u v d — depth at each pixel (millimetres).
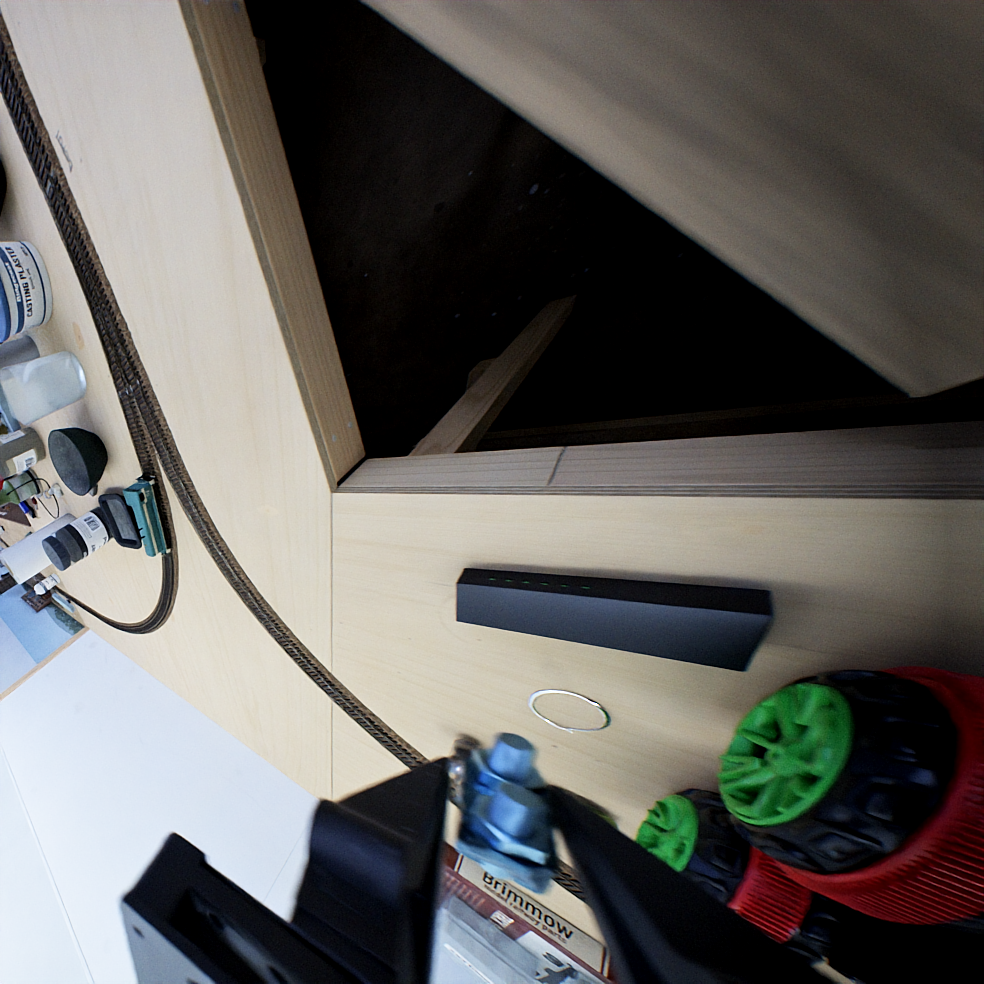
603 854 73
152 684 1102
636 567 191
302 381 278
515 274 709
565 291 676
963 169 109
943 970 143
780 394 577
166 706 1009
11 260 396
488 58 157
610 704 235
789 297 138
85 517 666
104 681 1196
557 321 577
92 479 532
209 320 301
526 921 378
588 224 621
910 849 117
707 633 170
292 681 518
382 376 971
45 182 345
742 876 177
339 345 1007
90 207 329
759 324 559
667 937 57
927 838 114
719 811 193
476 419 362
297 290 272
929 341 125
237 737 839
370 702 414
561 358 724
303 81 782
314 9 716
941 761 116
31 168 356
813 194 126
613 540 192
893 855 120
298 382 276
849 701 137
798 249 132
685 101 133
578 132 151
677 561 179
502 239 698
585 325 680
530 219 662
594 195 603
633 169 147
